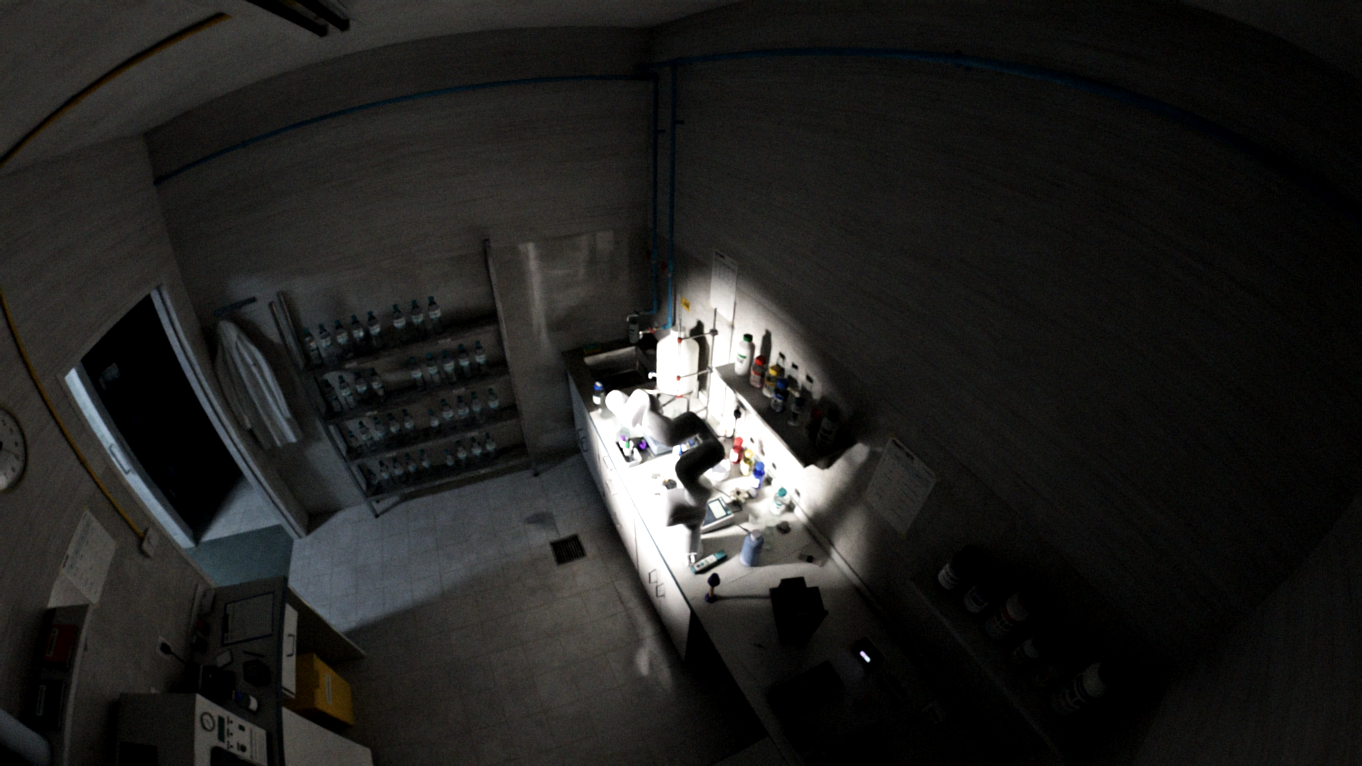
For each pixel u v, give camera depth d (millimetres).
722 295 2043
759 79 1386
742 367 1785
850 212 1222
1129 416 602
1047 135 625
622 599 2383
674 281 2497
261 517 2458
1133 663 547
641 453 2158
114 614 550
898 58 831
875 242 1168
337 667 1740
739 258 1842
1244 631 276
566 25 1790
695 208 2073
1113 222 557
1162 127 393
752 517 1854
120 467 1452
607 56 1991
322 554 2337
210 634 1004
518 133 2039
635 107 2225
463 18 1322
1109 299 607
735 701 1894
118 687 409
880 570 1430
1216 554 397
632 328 2939
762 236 1656
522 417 2817
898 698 1137
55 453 460
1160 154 418
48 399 446
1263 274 285
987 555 994
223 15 427
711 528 1779
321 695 1346
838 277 1346
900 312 1152
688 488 1304
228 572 1994
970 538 1047
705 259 2112
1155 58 342
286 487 2342
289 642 1206
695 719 1814
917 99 882
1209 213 363
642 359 2938
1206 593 404
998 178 769
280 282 1788
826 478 1637
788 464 1864
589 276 2694
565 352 2888
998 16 595
